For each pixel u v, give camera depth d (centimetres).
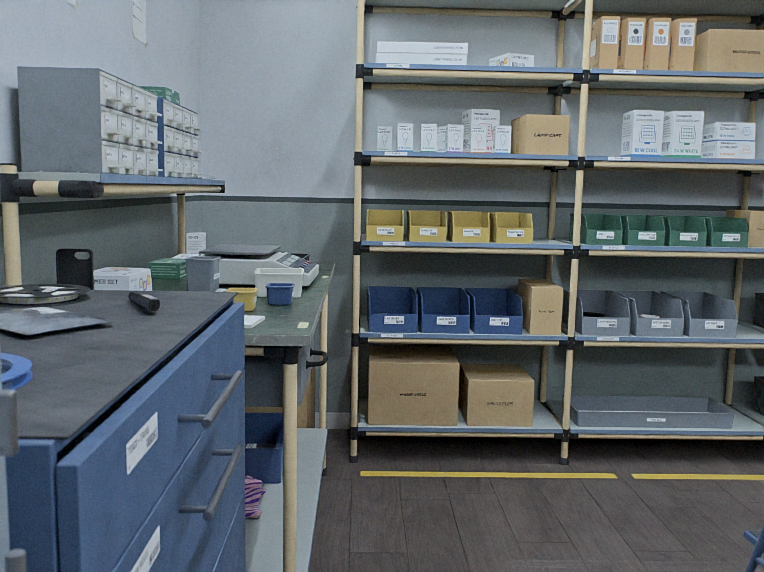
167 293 136.1
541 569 227.8
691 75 294.4
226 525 125.4
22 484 58.0
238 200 341.2
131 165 172.0
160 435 82.3
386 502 274.1
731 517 267.4
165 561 85.4
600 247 302.7
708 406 340.1
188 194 314.7
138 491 74.4
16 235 145.6
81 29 192.4
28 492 58.1
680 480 301.0
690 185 345.8
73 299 126.9
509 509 270.3
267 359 155.0
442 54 294.5
